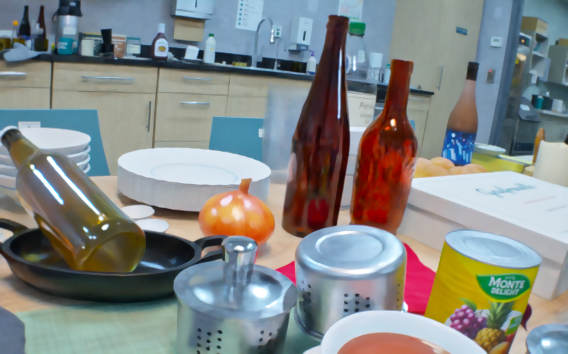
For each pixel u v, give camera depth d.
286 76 3.030
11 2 2.484
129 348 0.310
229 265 0.294
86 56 2.311
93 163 1.072
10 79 2.140
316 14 3.768
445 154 1.140
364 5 4.021
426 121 4.045
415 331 0.277
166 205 0.579
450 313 0.318
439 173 0.885
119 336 0.322
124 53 3.000
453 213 0.563
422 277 0.489
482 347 0.309
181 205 0.578
